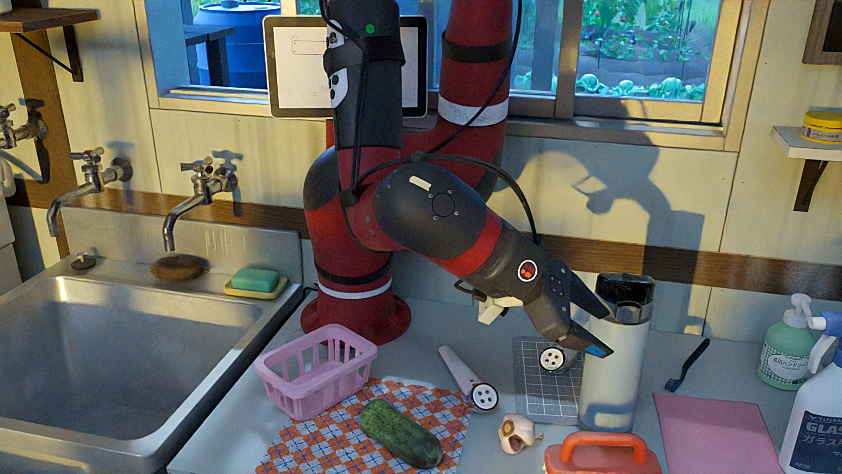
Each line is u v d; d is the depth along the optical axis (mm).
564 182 1228
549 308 770
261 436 1012
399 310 1326
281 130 1326
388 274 1252
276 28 1067
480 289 769
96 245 1530
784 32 1051
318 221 1141
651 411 1072
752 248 1191
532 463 966
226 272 1470
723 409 1073
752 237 1184
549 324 771
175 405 1511
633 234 1234
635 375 955
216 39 1812
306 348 1114
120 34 1330
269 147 1347
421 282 1381
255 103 1320
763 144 1121
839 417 887
